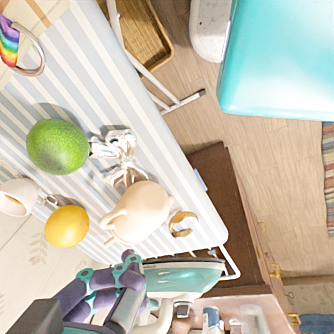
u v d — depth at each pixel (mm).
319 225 1541
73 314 144
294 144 1149
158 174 293
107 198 342
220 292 555
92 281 153
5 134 283
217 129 1151
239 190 828
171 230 339
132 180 288
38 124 211
